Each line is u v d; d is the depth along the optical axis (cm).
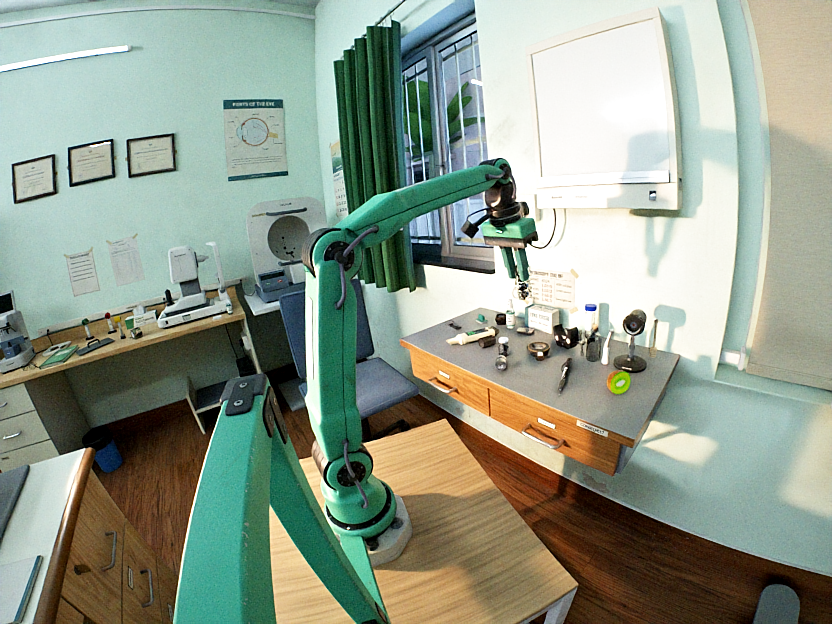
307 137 219.9
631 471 93.5
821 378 51.8
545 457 123.2
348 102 150.1
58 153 97.5
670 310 77.2
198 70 153.4
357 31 158.0
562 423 64.6
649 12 54.1
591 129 75.1
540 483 126.5
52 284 105.3
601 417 58.3
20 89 65.2
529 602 36.5
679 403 78.6
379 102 133.3
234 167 186.2
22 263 87.8
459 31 123.7
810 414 50.2
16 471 25.8
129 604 27.5
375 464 71.5
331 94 196.7
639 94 63.6
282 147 207.6
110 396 135.2
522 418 73.5
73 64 88.7
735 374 70.1
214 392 175.4
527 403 69.0
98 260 128.7
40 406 75.5
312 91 214.9
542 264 105.8
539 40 84.8
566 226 95.9
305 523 20.7
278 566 41.5
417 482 65.7
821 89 40.2
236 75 172.9
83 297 122.3
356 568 37.3
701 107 59.5
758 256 61.9
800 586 42.8
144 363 154.3
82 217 117.5
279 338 225.0
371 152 148.7
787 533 51.5
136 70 122.9
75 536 25.2
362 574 36.4
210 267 184.5
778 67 46.3
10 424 57.5
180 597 5.0
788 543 50.6
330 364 40.2
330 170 218.6
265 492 12.4
